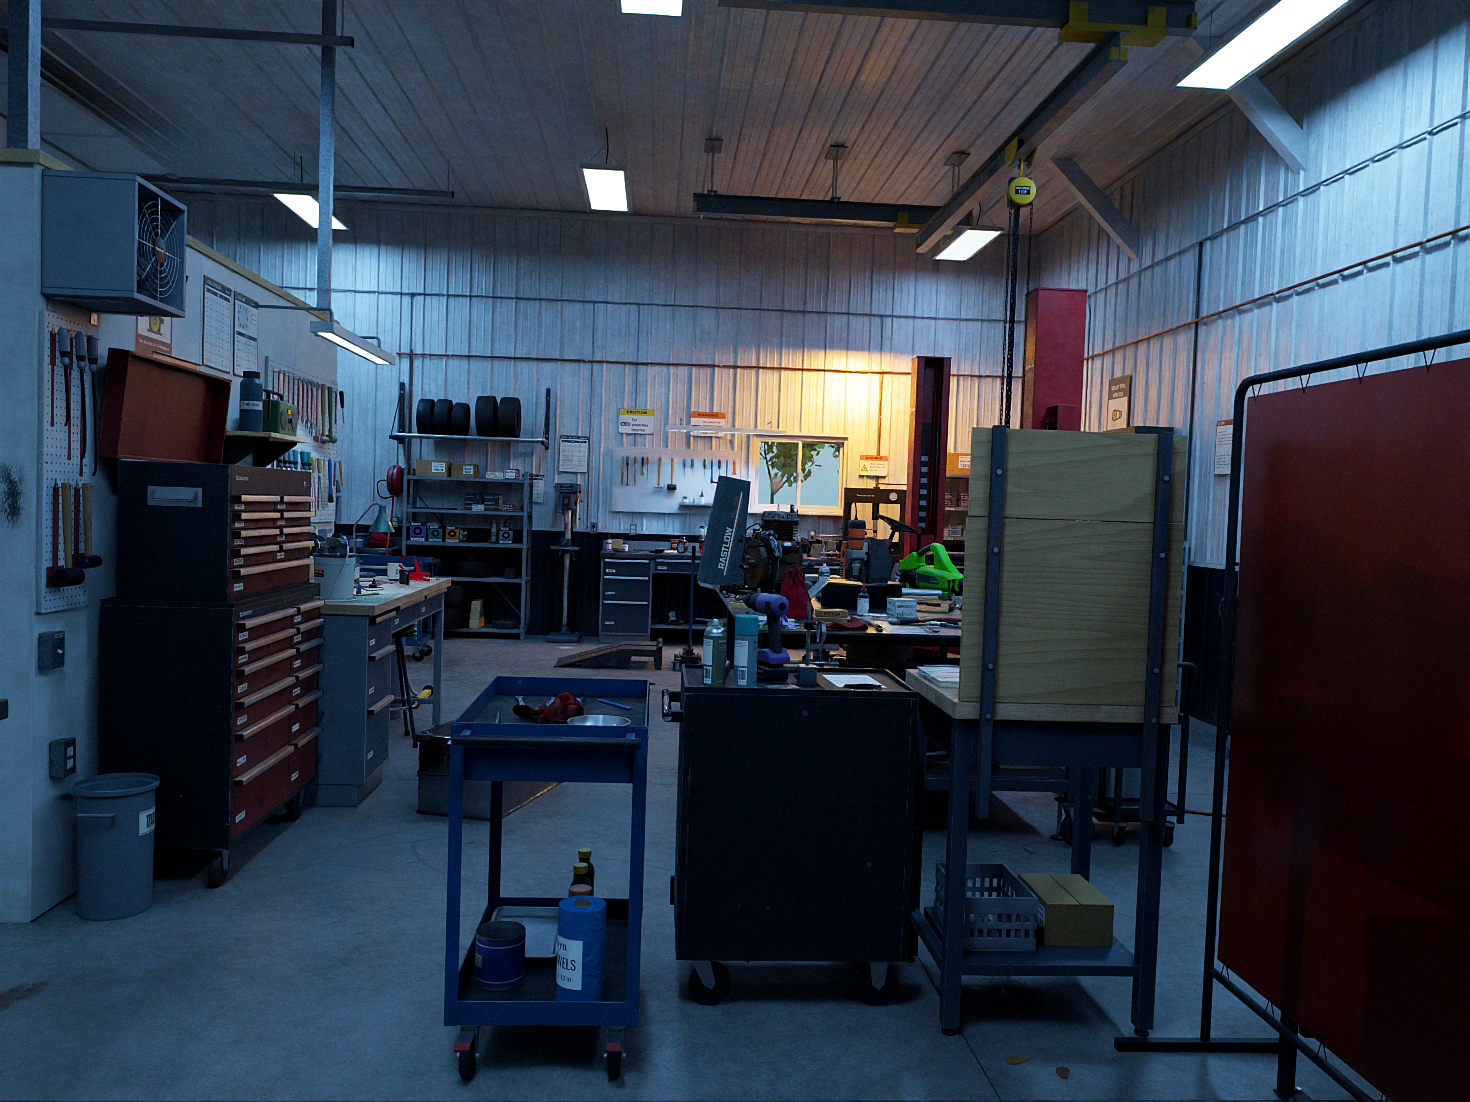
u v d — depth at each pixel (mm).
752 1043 2883
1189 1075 2796
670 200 10736
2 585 3458
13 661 3470
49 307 3479
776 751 3017
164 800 3804
